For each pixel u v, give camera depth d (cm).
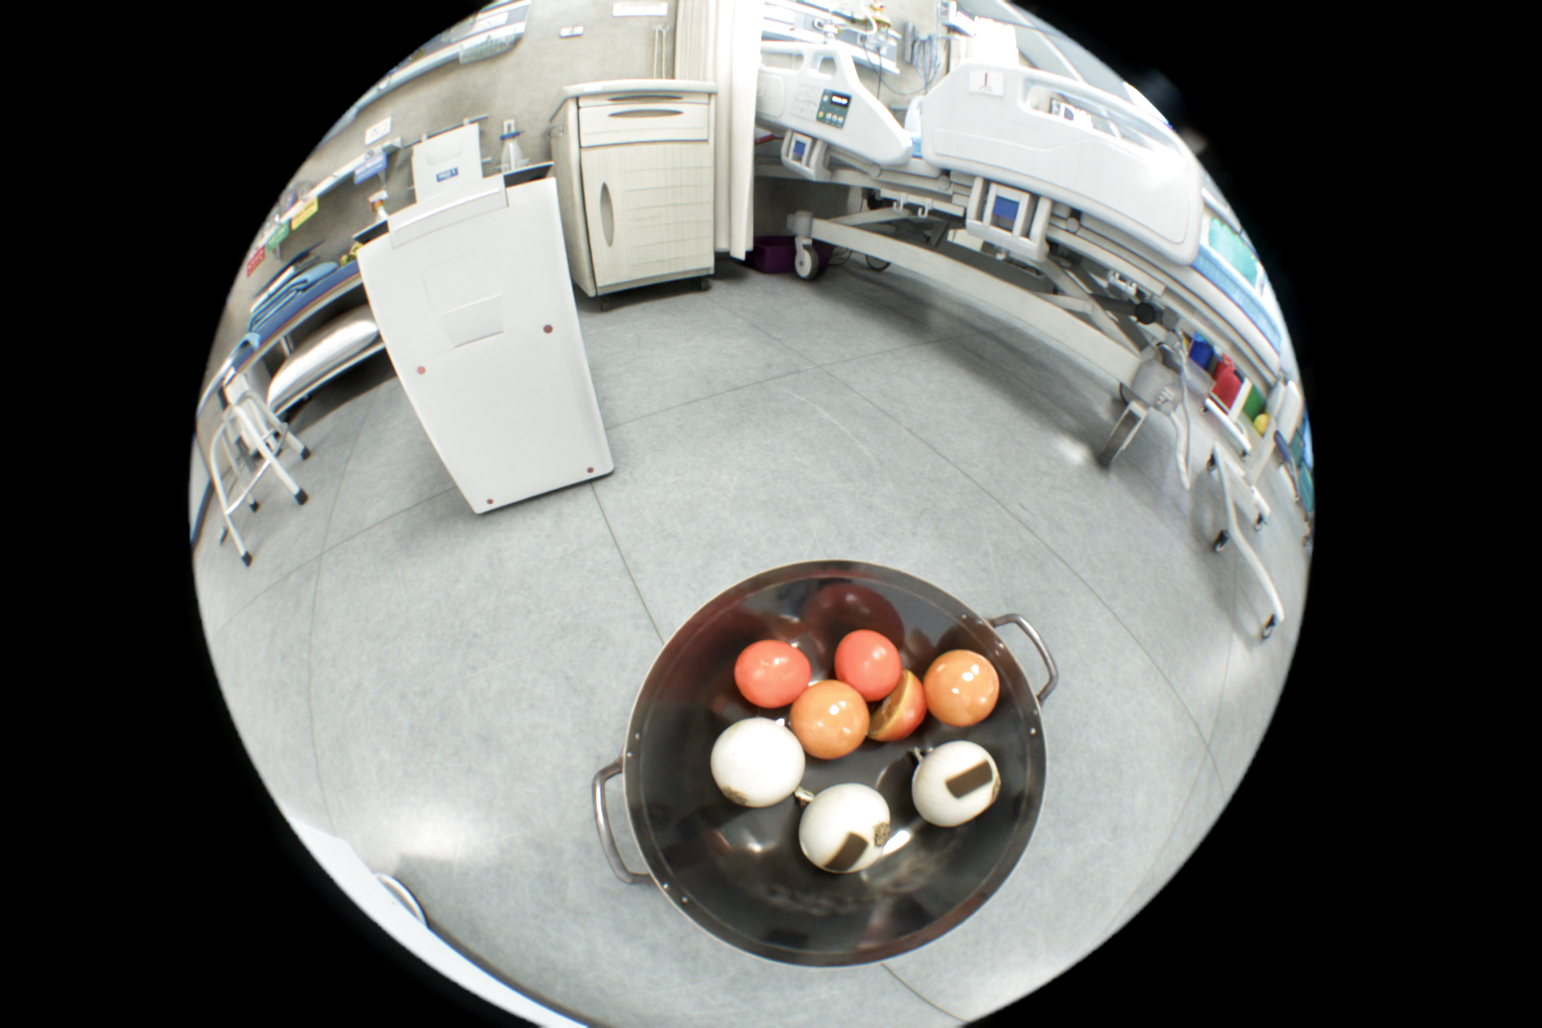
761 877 24.6
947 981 13.8
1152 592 46.6
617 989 14.6
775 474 63.1
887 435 72.2
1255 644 31.3
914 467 66.0
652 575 49.0
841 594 41.7
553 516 55.1
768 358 92.5
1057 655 41.0
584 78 80.1
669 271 116.3
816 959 15.4
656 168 89.1
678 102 77.2
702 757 32.8
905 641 40.4
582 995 12.6
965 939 18.0
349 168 40.2
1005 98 38.4
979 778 24.4
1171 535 56.2
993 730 31.3
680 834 25.3
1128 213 33.8
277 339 47.3
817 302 126.8
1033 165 44.8
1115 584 48.4
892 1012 11.6
